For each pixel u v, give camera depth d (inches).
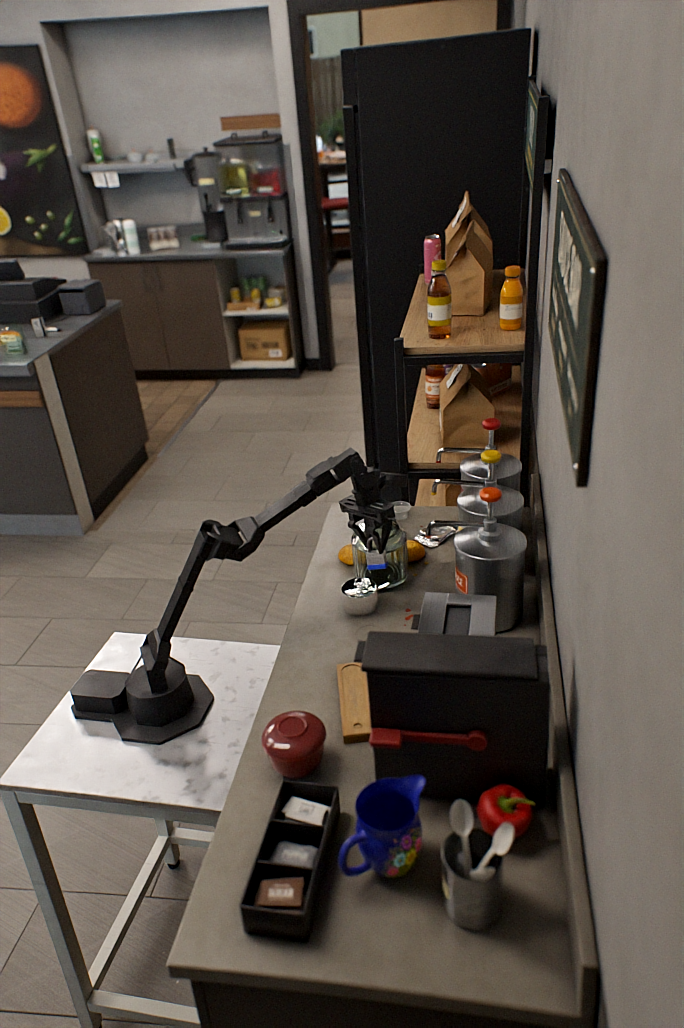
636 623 29.47
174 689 66.47
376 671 49.21
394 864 47.51
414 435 104.67
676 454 23.60
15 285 163.58
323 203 310.38
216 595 140.82
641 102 31.74
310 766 55.25
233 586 142.85
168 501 173.20
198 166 219.30
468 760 51.59
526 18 183.27
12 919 90.85
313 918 47.45
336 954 45.67
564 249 55.22
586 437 42.46
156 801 60.83
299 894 47.06
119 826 99.84
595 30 48.41
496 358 88.90
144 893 86.55
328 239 344.30
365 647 50.81
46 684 123.96
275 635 129.68
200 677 71.94
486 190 128.25
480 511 71.34
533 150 85.72
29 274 238.49
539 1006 42.77
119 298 228.18
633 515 30.21
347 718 59.96
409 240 133.56
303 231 219.88
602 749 38.16
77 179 223.03
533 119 88.72
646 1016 29.17
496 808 49.83
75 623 137.02
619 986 34.81
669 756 24.42
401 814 50.81
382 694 50.04
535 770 51.08
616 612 33.92
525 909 47.14
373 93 124.30
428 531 67.10
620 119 36.83
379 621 71.10
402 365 90.93
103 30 215.83
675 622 23.51
